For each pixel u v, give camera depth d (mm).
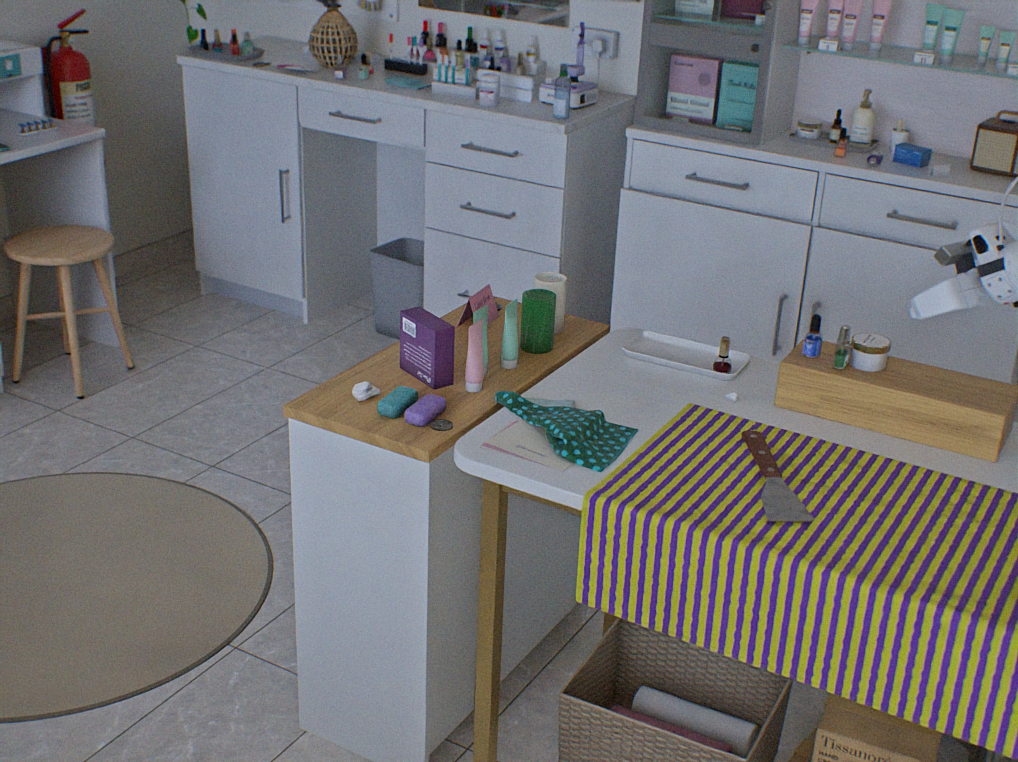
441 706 2554
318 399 2421
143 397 4070
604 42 4113
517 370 2572
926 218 3525
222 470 3673
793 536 2026
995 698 1858
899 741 2288
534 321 2617
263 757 2625
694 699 2748
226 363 4322
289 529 3405
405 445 2274
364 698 2571
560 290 2705
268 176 4475
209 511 3462
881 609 1903
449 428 2329
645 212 3929
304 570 2530
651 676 2780
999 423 2245
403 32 4541
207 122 4532
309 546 2499
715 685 2712
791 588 1968
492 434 2299
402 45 4562
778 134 3852
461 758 2644
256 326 4614
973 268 2129
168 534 3352
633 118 4203
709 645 2082
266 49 4614
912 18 3656
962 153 3714
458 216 4129
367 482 2360
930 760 2247
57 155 4216
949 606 1865
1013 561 1986
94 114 4514
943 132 3720
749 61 3936
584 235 4102
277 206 4502
